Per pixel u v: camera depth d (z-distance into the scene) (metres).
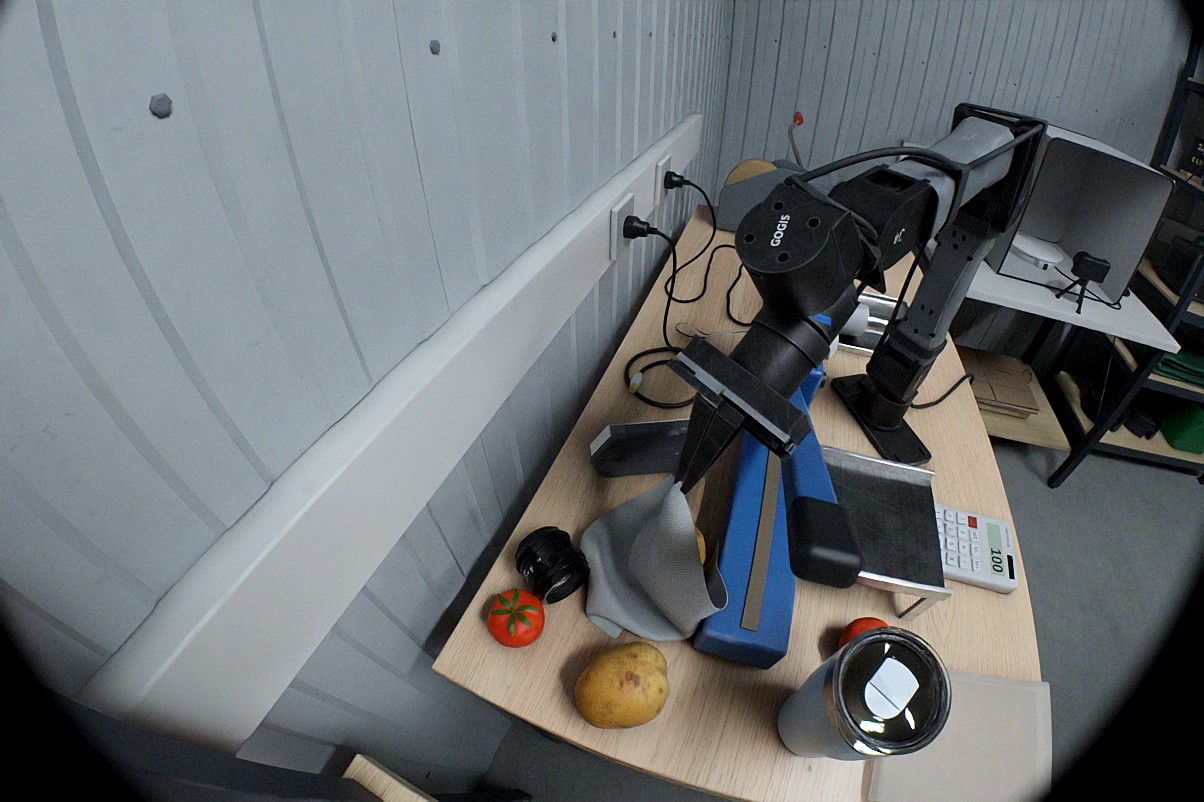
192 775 0.098
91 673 0.122
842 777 0.256
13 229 0.097
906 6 1.308
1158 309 1.293
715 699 0.333
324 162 0.240
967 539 0.417
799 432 0.282
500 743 0.832
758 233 0.263
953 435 0.570
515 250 0.483
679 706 0.330
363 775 0.244
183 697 0.147
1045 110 1.242
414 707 0.446
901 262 1.030
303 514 0.230
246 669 0.189
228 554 0.200
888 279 0.958
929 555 0.369
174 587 0.177
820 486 0.283
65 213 0.116
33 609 0.100
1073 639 0.800
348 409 0.293
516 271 0.463
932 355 0.476
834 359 0.729
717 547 0.434
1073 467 1.183
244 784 0.123
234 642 0.183
